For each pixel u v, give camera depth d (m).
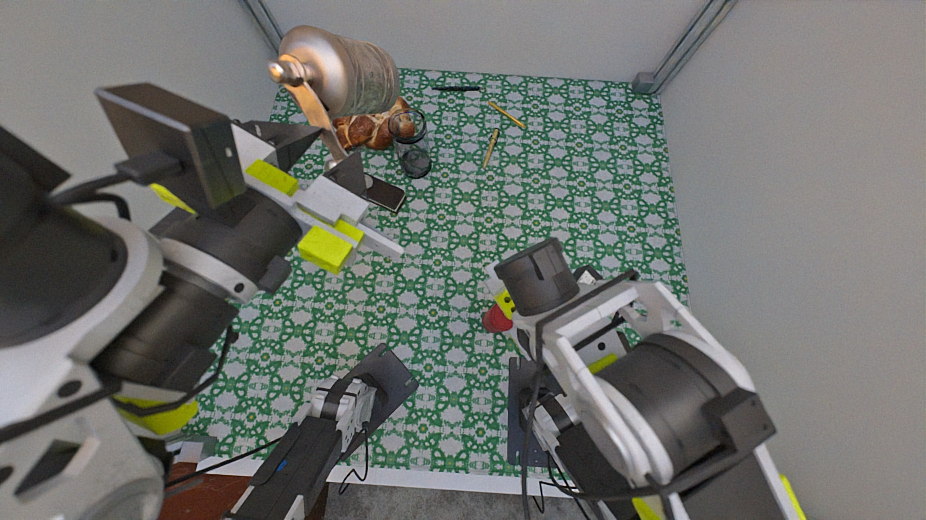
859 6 0.406
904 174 0.355
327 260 0.193
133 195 0.474
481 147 0.771
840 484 0.394
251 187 0.186
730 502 0.148
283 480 0.328
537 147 0.773
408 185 0.738
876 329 0.370
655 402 0.140
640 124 0.798
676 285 0.679
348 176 0.237
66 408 0.100
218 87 0.621
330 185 0.218
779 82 0.506
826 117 0.436
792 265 0.468
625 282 0.196
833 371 0.409
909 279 0.345
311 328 0.641
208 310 0.161
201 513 0.654
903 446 0.342
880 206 0.373
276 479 0.328
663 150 0.776
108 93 0.116
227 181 0.144
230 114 0.656
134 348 0.138
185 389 0.152
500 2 0.660
